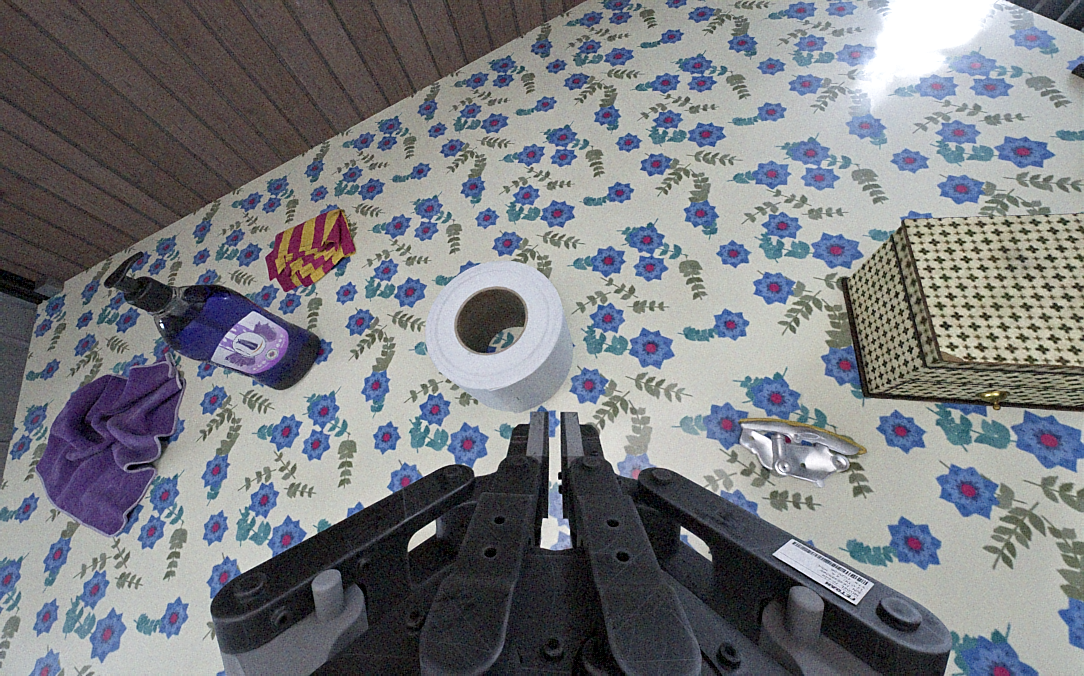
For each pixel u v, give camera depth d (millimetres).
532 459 114
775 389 425
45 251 745
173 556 504
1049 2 2160
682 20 702
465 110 736
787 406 416
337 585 74
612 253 540
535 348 392
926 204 470
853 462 384
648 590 61
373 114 794
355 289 618
